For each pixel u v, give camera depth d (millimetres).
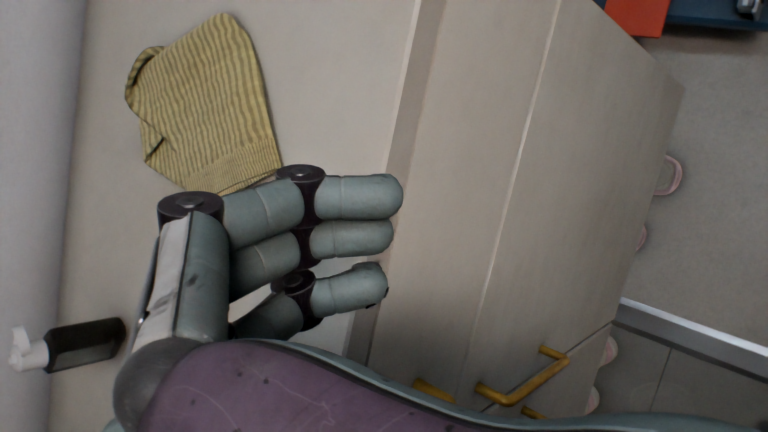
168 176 416
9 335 526
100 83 482
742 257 963
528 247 520
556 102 472
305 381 70
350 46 313
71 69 501
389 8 296
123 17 455
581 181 587
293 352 75
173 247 115
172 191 423
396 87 296
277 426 66
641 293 1064
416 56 297
